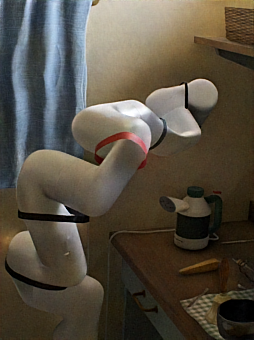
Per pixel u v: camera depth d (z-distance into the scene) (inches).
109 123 42.08
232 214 82.95
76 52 60.47
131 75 72.96
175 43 73.54
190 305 58.52
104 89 72.41
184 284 63.55
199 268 65.88
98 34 70.29
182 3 72.36
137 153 41.92
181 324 55.92
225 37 75.36
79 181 40.02
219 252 71.98
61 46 60.05
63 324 48.55
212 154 79.37
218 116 78.12
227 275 54.92
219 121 78.36
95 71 71.44
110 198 40.82
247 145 80.67
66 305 47.54
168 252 71.45
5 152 60.93
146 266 67.49
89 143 43.06
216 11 74.01
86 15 59.84
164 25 72.46
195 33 73.98
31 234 42.76
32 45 59.08
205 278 65.10
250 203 82.19
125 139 41.10
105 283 79.78
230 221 82.24
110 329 82.08
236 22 65.65
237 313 54.67
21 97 59.83
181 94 51.79
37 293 48.46
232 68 76.86
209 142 78.75
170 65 74.14
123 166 41.04
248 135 80.30
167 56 73.70
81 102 62.17
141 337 82.20
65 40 60.07
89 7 59.66
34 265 45.28
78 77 61.24
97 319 49.09
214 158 79.63
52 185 41.10
